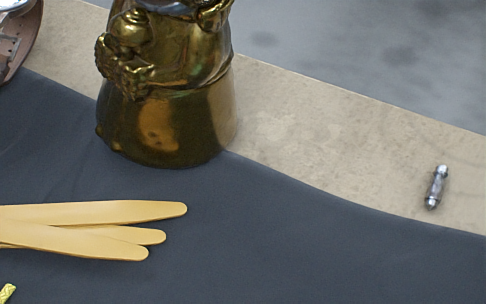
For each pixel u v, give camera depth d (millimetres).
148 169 682
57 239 642
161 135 650
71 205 658
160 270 648
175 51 601
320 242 661
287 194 676
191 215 666
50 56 726
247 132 701
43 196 671
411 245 662
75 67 722
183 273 648
